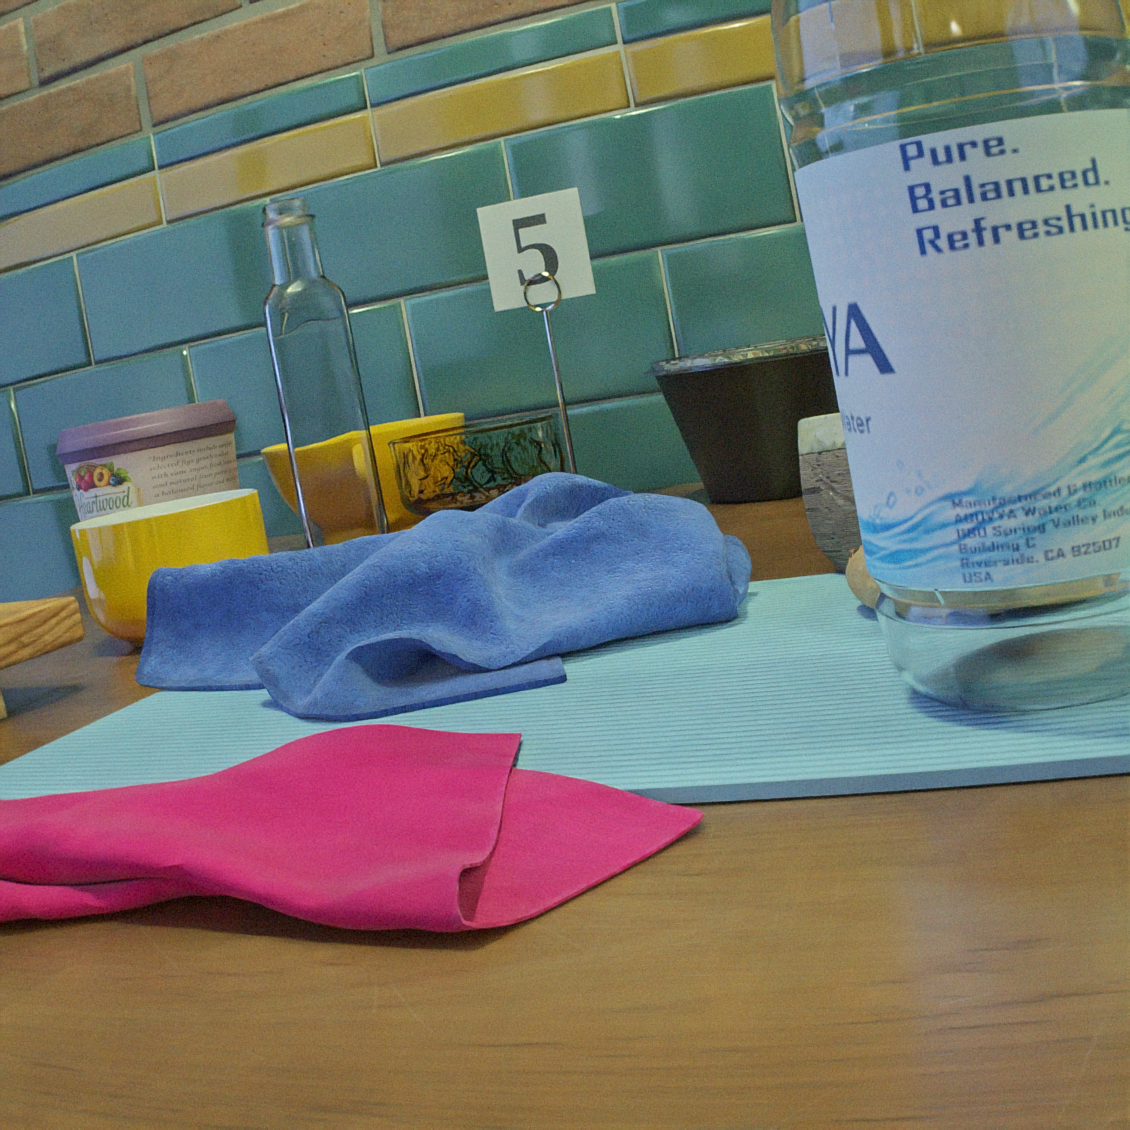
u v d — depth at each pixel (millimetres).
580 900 257
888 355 294
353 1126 184
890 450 301
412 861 281
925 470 294
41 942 272
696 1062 188
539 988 221
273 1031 218
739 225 912
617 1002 212
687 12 893
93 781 384
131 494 771
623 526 467
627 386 961
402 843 296
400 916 247
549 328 871
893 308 289
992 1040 177
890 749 299
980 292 276
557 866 273
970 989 193
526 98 944
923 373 288
